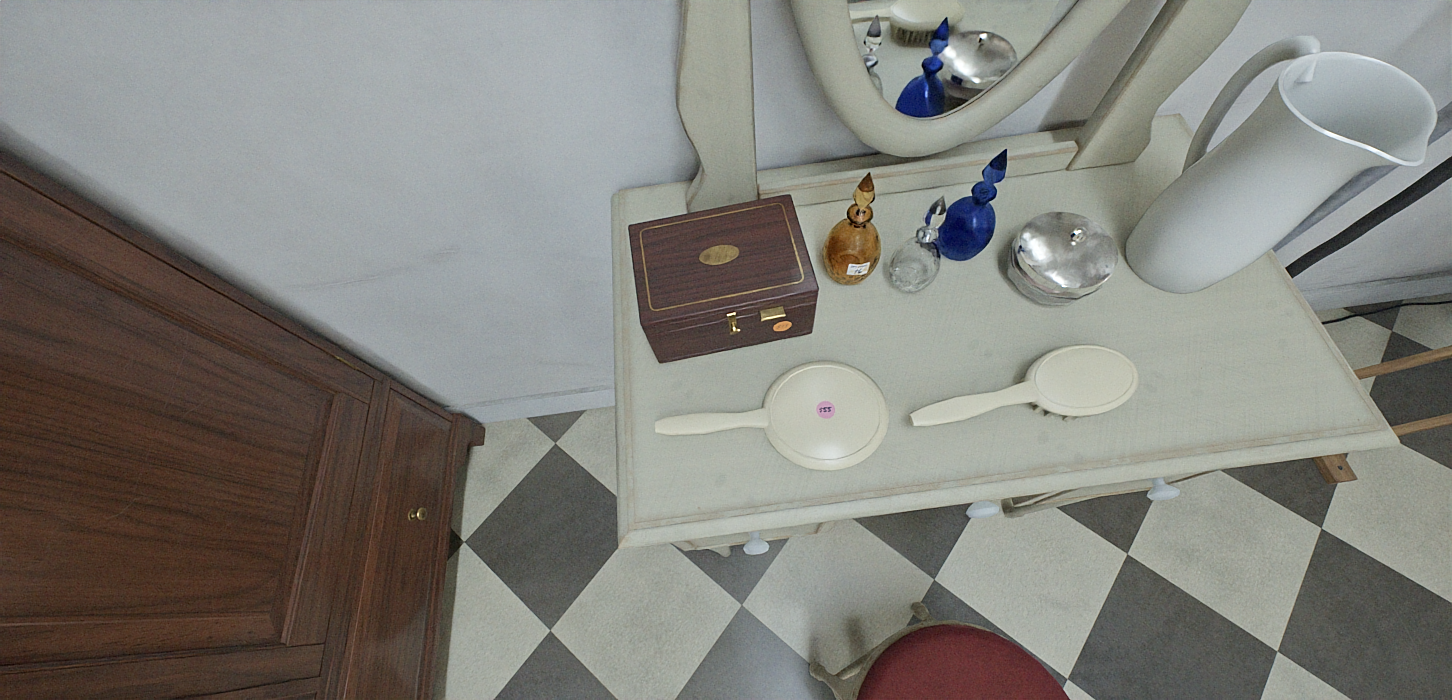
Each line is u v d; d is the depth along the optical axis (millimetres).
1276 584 1089
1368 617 1055
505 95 551
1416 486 1150
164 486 604
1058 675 1047
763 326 515
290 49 484
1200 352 526
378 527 926
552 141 609
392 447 988
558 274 839
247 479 704
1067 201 612
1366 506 1139
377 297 837
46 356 516
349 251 734
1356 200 921
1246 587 1090
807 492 493
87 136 536
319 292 808
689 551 1186
